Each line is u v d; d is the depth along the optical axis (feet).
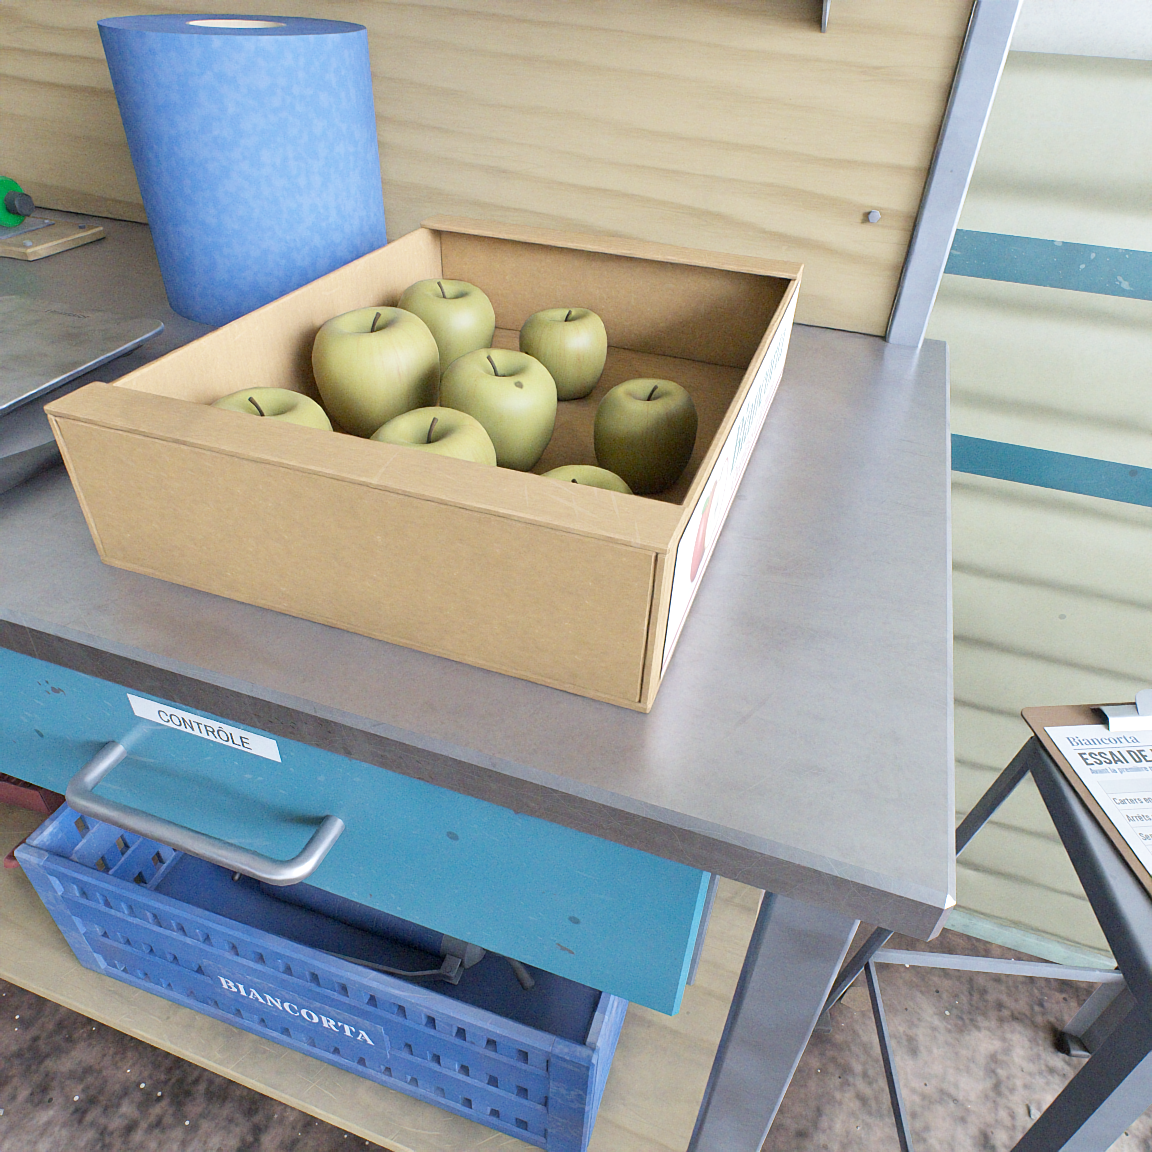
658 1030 3.040
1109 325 2.518
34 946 3.199
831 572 1.518
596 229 2.571
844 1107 3.531
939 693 1.277
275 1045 2.948
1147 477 2.702
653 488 1.654
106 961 3.043
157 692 1.317
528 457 1.673
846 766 1.154
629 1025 3.050
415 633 1.284
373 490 1.149
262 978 2.637
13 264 2.701
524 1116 2.601
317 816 1.448
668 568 1.068
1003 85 2.273
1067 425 2.715
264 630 1.332
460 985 3.103
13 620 1.344
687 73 2.256
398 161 2.657
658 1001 1.417
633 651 1.155
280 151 2.098
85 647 1.313
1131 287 2.419
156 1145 3.324
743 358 2.189
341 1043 2.739
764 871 1.072
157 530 1.351
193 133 2.043
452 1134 2.750
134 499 1.326
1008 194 2.417
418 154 2.623
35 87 2.940
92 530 1.408
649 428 1.562
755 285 2.075
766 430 1.964
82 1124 3.372
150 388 1.447
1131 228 2.358
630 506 1.111
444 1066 2.606
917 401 2.127
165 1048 2.967
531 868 1.318
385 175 2.697
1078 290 2.466
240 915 3.290
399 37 2.447
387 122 2.599
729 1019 1.589
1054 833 3.642
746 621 1.397
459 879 1.409
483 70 2.422
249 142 2.063
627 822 1.108
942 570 1.537
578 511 1.096
